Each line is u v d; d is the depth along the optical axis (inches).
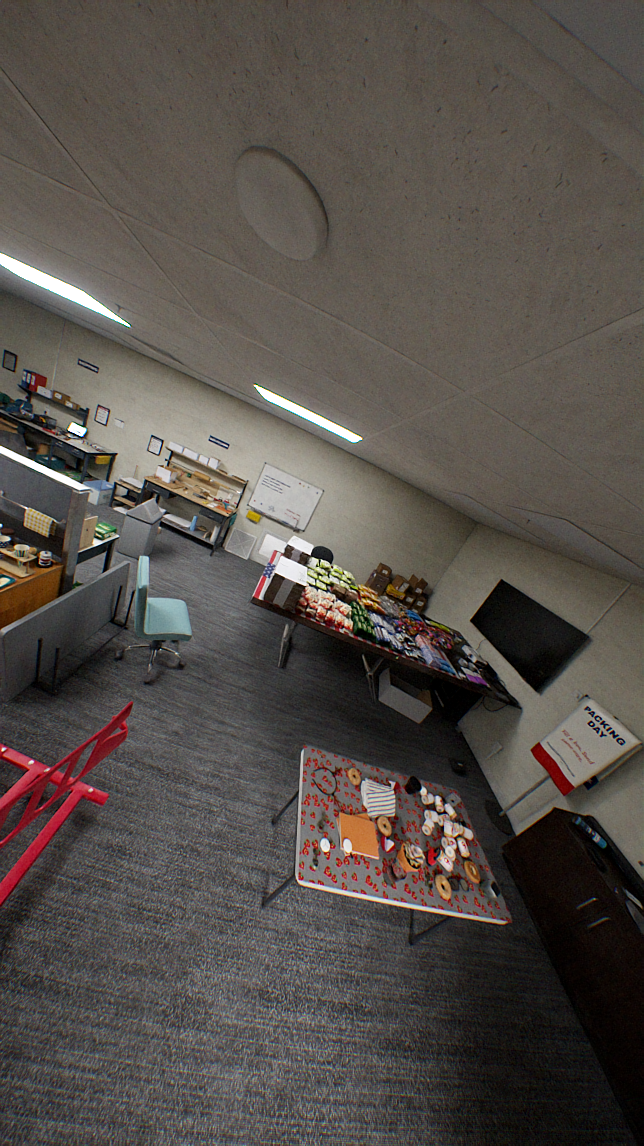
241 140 14.26
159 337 87.47
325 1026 40.95
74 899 42.07
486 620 149.60
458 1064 42.15
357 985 46.59
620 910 54.62
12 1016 31.05
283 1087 34.56
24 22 12.31
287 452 187.13
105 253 38.35
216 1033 36.48
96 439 185.38
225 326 48.71
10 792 46.78
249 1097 32.93
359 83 9.91
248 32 9.71
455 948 57.00
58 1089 28.40
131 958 39.39
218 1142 29.46
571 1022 52.17
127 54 12.09
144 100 14.07
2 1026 30.19
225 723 86.15
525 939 63.49
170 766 67.88
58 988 34.29
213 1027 36.84
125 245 33.23
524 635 123.78
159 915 44.80
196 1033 35.81
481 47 7.72
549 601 122.05
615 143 8.29
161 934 42.94
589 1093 44.01
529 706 109.59
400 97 9.81
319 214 16.42
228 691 97.98
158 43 11.19
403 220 14.93
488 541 179.97
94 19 11.15
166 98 13.51
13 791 47.09
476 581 174.95
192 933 44.55
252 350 56.53
